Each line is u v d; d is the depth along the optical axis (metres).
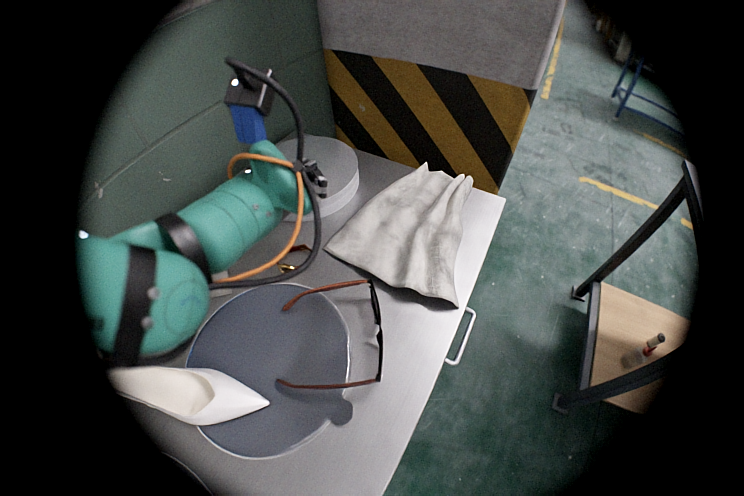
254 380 0.368
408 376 0.376
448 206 0.541
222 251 0.232
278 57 0.659
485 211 0.568
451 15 0.569
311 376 0.374
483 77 0.637
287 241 0.522
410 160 0.939
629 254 1.027
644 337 1.025
